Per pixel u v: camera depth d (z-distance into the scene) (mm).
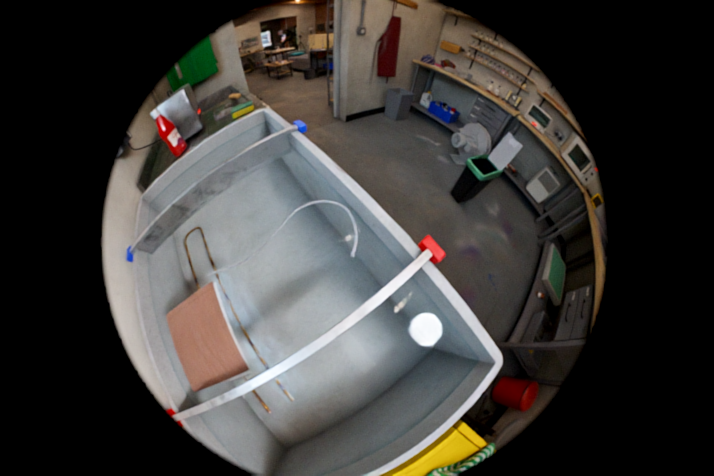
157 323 188
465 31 816
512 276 1219
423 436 136
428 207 1441
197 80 523
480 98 1226
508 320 1051
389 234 262
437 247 234
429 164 1687
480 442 127
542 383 504
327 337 182
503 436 287
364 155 1660
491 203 1552
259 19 2187
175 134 333
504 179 1785
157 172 365
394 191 1484
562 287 937
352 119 1956
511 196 1659
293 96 2353
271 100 2312
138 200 273
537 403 413
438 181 1589
